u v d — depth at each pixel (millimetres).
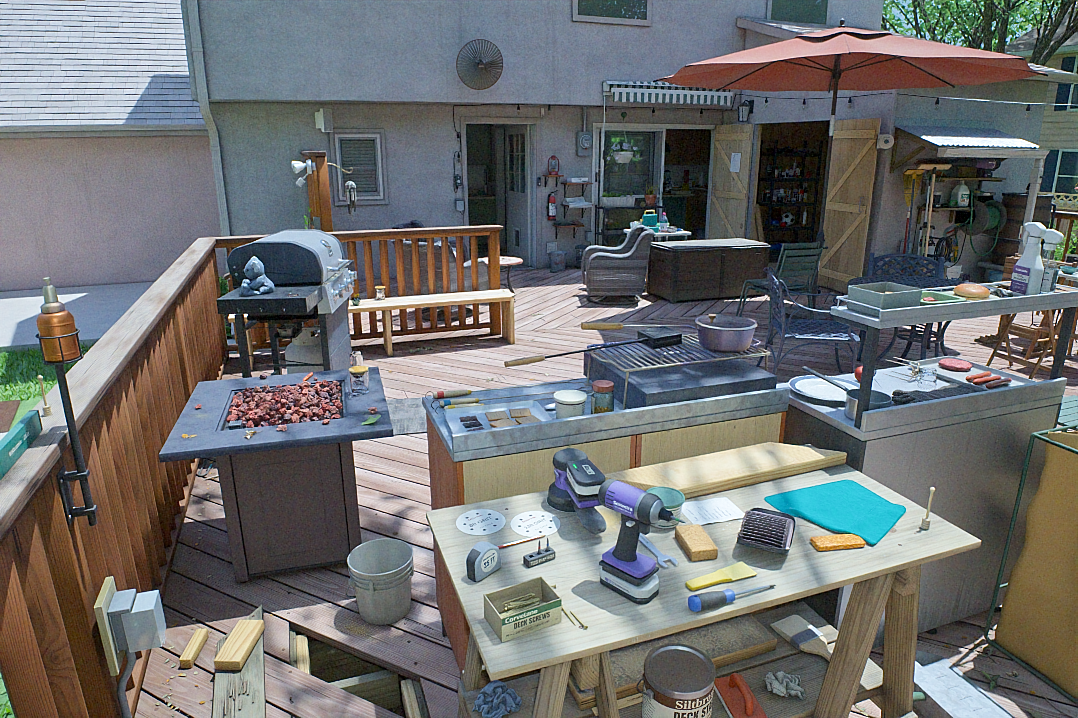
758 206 10200
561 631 1314
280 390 2874
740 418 2176
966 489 2228
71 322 1570
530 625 1303
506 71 8634
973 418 2142
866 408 1990
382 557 2640
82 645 1748
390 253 9184
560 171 9683
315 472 2691
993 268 8212
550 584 1458
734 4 9433
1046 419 2280
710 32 9426
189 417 2670
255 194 8417
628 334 6441
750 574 1478
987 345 6078
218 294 5498
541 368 5446
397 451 3952
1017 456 2278
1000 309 2049
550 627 1325
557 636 1300
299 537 2747
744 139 9774
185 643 2388
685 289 7725
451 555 1563
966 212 7988
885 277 5375
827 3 9902
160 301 3121
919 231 8004
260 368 5451
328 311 4008
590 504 1632
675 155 14233
